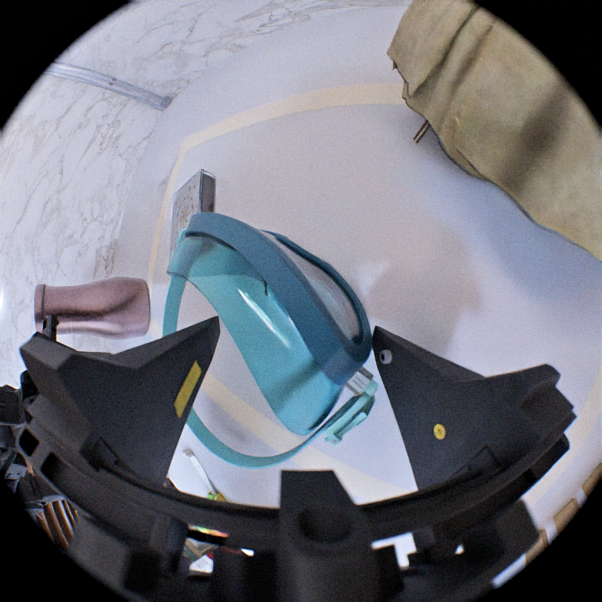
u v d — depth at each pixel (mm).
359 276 128
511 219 77
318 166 140
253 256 87
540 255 68
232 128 193
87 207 345
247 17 122
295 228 151
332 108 131
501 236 82
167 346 60
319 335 74
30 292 244
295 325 78
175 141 283
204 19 108
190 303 223
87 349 440
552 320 65
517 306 79
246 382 180
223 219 97
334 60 124
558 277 62
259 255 86
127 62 153
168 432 56
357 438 129
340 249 134
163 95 336
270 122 164
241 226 91
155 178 315
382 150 115
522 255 76
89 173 308
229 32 156
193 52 196
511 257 80
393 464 114
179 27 110
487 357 89
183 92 322
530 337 74
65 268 337
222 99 214
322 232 140
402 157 109
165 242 263
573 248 52
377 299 123
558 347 61
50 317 102
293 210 152
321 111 136
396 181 113
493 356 87
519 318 78
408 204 111
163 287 263
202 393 219
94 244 402
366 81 113
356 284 130
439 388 56
